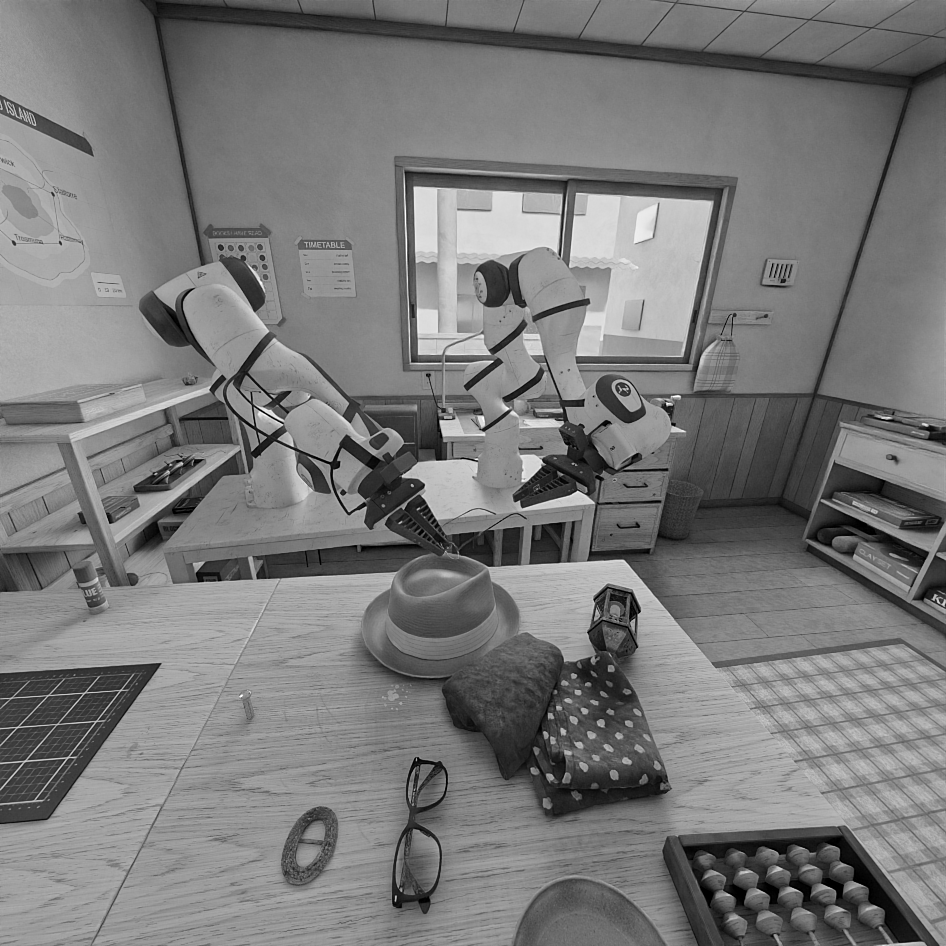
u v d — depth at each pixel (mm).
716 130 2084
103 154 1399
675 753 523
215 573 1676
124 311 1489
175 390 1439
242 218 1992
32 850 415
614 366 2470
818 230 2323
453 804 465
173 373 1781
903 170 2159
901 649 1669
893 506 2074
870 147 2194
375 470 655
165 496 1285
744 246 2310
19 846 418
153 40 1681
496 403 1221
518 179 2124
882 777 1193
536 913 368
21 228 1097
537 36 1848
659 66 1958
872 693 1468
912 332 2148
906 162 2144
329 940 360
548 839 434
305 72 1819
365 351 2285
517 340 1101
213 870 404
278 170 1939
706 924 350
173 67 1761
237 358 668
